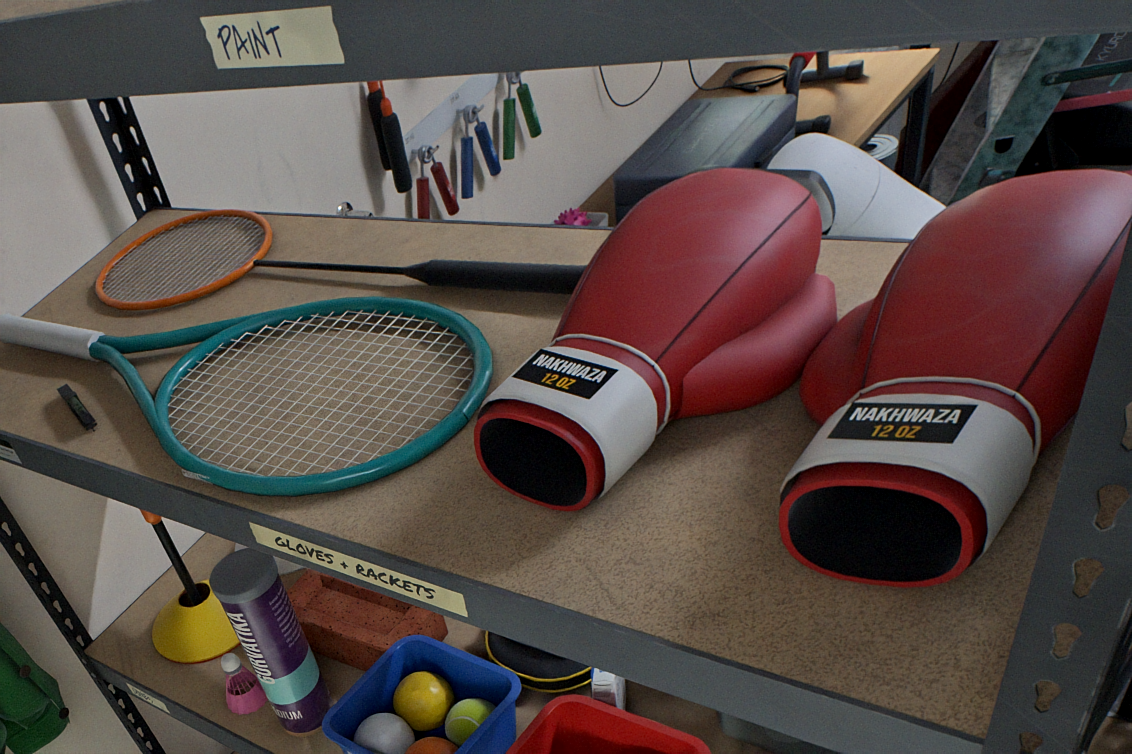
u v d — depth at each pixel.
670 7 0.383
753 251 0.706
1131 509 0.398
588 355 0.716
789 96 1.826
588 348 0.728
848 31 0.352
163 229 1.329
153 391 1.086
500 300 0.957
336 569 0.857
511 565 0.738
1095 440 0.389
